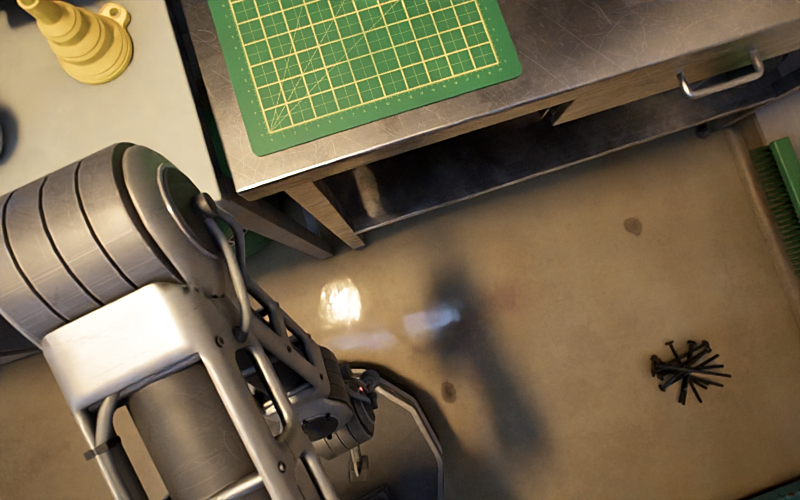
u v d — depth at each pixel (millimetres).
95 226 196
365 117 456
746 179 1392
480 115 462
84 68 437
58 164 447
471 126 481
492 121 487
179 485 214
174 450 213
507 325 1339
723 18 478
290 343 384
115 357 203
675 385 1334
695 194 1388
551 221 1370
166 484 219
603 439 1316
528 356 1332
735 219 1384
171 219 215
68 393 202
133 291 206
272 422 1051
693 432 1323
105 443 204
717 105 1100
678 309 1355
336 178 1062
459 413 1313
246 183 450
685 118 1095
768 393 1338
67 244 195
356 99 457
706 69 598
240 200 593
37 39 458
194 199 240
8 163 446
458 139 1077
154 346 204
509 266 1355
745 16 479
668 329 1349
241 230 272
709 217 1383
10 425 1280
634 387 1331
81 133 451
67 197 198
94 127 451
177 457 213
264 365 264
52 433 1281
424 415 1146
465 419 1312
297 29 462
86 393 202
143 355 204
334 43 462
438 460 1053
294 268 1339
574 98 499
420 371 1321
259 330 303
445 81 461
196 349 207
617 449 1314
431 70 462
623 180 1387
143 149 230
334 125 454
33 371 1295
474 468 1300
